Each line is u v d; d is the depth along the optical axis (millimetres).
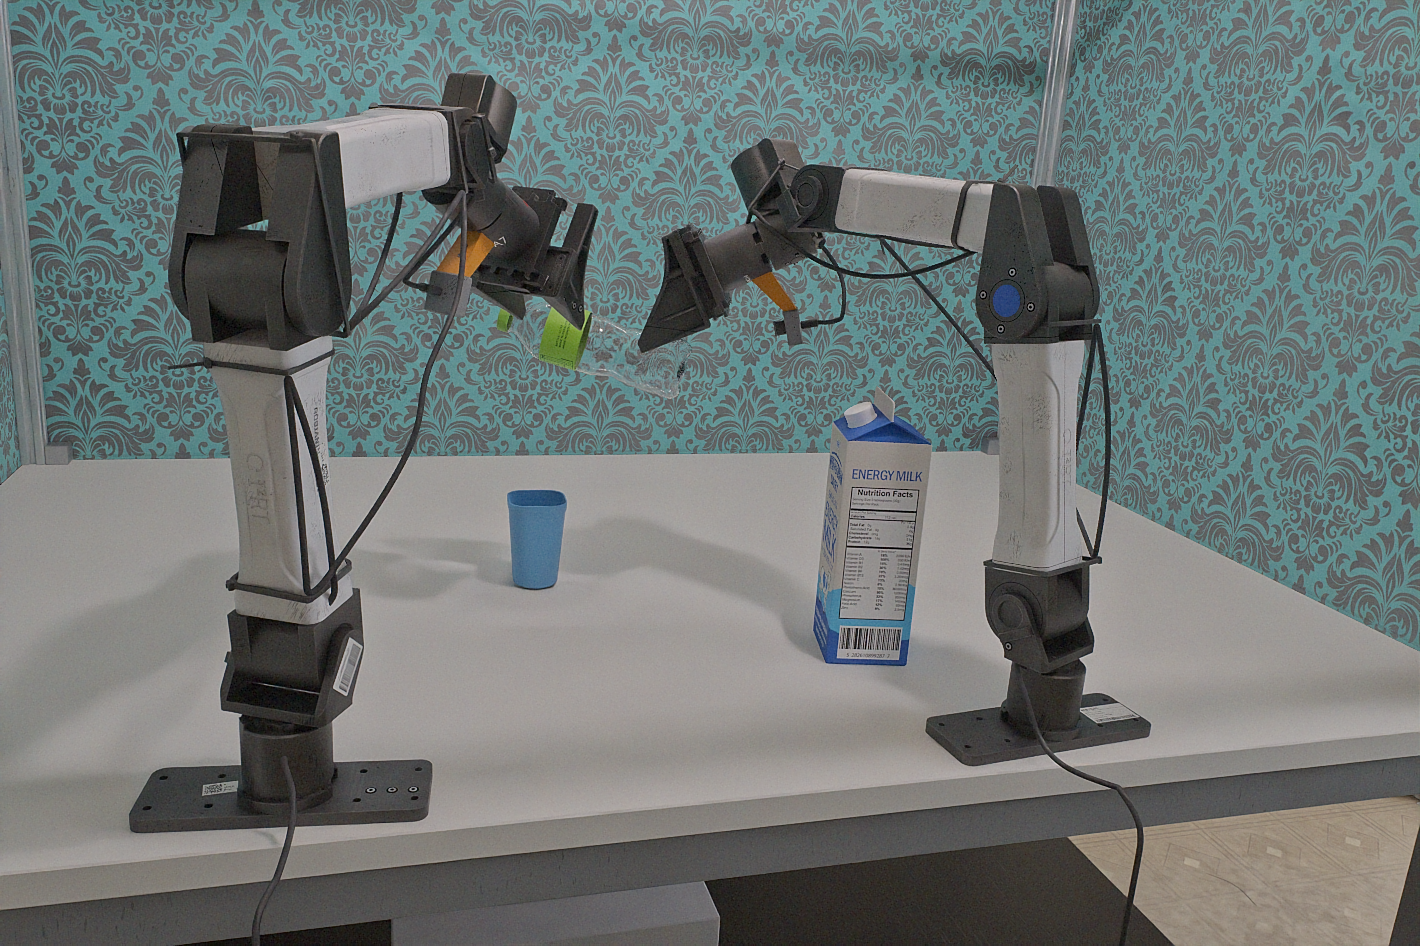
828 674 1090
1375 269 1294
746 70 1735
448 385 1738
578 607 1211
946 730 973
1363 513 1314
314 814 793
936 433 1999
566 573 1307
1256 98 1465
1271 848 2311
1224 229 1523
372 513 788
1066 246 943
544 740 932
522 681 1033
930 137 1847
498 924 1262
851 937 1592
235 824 784
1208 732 1024
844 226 1057
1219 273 1533
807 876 1723
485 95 968
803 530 1520
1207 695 1100
